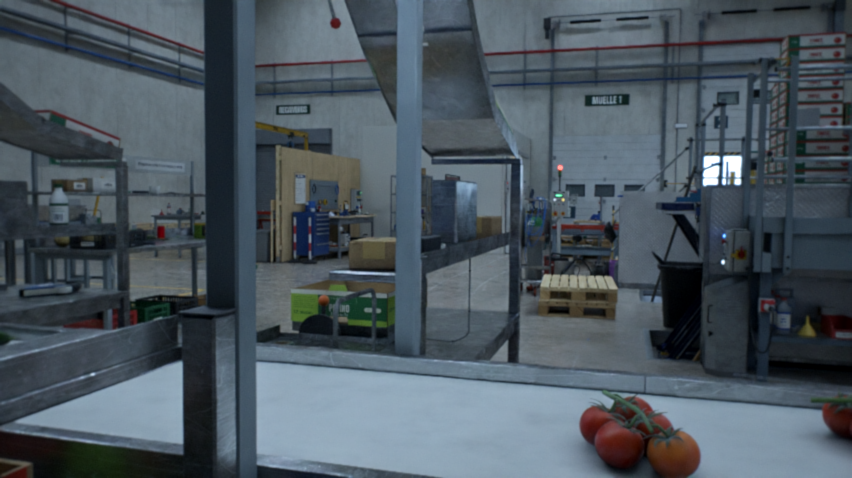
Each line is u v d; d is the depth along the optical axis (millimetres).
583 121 19093
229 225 707
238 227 708
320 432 954
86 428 961
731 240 4776
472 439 932
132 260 13168
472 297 8616
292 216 13289
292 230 13304
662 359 5314
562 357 5354
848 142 4897
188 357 681
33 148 2980
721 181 6346
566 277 8129
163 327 660
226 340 692
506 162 2572
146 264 12413
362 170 16556
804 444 926
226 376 693
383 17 1846
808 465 852
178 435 936
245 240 721
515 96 19592
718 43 17866
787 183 4419
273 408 1061
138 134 17495
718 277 5141
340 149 21212
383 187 16426
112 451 817
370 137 16452
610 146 18848
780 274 4544
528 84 19344
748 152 4997
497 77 19710
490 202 15706
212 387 675
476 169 15758
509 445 911
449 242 1922
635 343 5912
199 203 20063
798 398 1095
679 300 6563
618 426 827
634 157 18685
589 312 7542
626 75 18704
